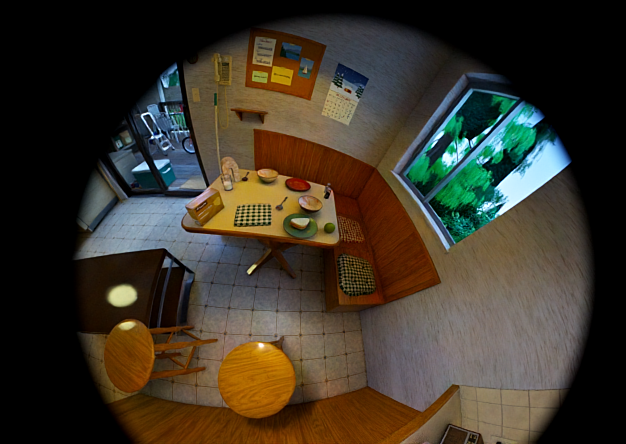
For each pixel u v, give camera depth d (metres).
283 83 0.460
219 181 0.587
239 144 0.828
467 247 0.476
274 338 0.982
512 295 0.283
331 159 1.125
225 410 0.552
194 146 0.689
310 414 0.662
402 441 0.224
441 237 0.614
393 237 0.983
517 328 0.246
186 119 0.434
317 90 0.547
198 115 0.458
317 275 1.408
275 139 0.866
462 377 0.397
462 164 0.490
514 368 0.215
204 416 0.423
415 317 0.745
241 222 0.529
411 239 0.808
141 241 0.699
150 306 0.402
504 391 0.212
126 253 0.370
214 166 0.934
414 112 0.634
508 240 0.300
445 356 0.510
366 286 0.988
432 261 0.657
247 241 1.256
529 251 0.226
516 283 0.272
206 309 0.843
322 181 1.362
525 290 0.238
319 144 0.964
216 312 0.872
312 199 0.733
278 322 1.053
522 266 0.252
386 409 0.638
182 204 1.070
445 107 0.423
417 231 0.758
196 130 0.558
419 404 0.552
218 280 0.981
